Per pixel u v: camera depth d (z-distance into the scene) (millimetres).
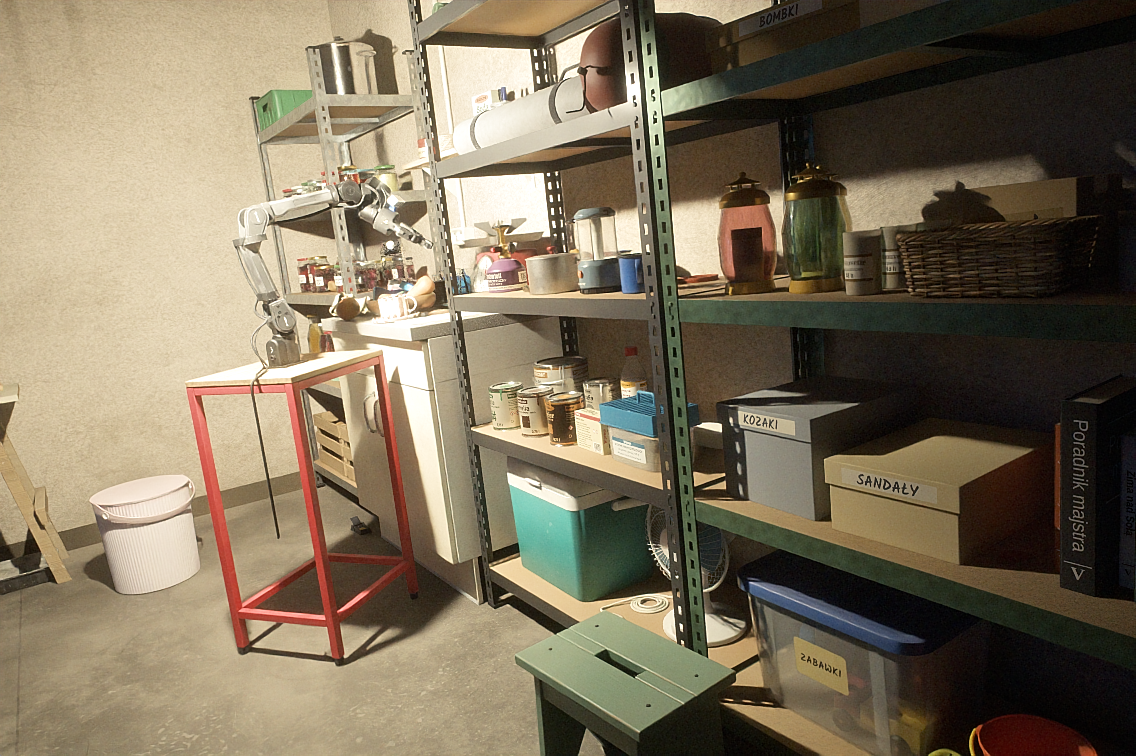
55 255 3146
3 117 3015
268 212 2115
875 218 1539
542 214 2503
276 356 2148
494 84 2593
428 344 2206
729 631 1779
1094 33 1155
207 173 3430
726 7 1743
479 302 2052
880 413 1381
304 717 1887
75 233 3177
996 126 1321
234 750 1788
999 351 1388
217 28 3403
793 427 1319
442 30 2101
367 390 2645
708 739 1426
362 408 2724
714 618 1813
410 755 1703
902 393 1409
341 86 2890
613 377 2149
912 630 1265
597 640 1566
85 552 3221
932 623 1279
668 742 1360
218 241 3478
